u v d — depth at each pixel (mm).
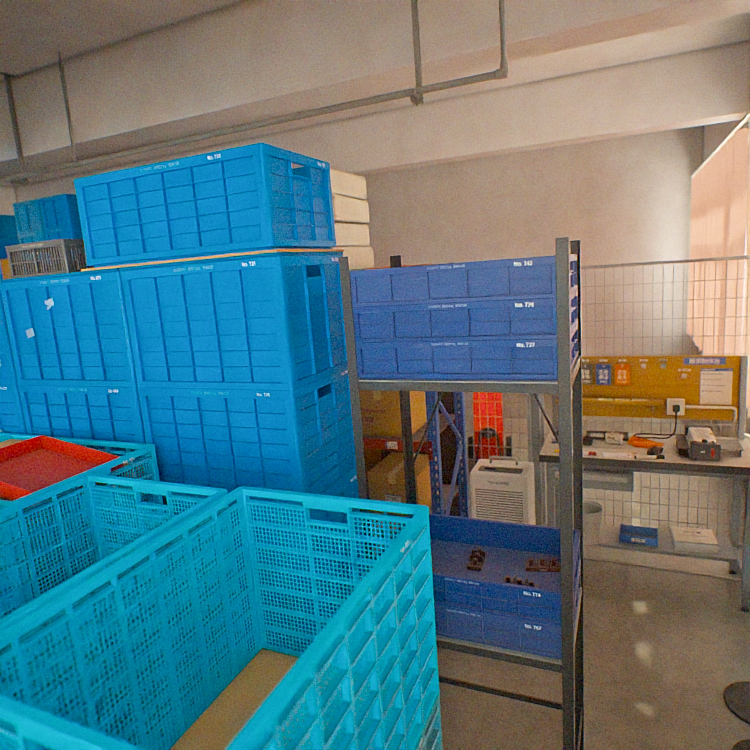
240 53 3021
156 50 3230
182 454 1839
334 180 3197
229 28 3018
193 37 3117
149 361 1819
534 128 4751
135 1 2863
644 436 3216
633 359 3195
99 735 641
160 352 1780
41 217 4074
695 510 3955
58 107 3611
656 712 2252
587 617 2883
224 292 1648
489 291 1461
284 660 1383
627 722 2215
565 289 1368
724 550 3035
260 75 2998
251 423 1700
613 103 4483
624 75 4415
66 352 1970
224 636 1313
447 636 1700
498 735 2204
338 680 828
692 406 3104
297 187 1685
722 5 2243
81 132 3573
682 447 2861
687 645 2619
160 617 1143
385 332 1601
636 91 4404
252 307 1618
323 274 1778
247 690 1291
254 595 1418
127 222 1743
